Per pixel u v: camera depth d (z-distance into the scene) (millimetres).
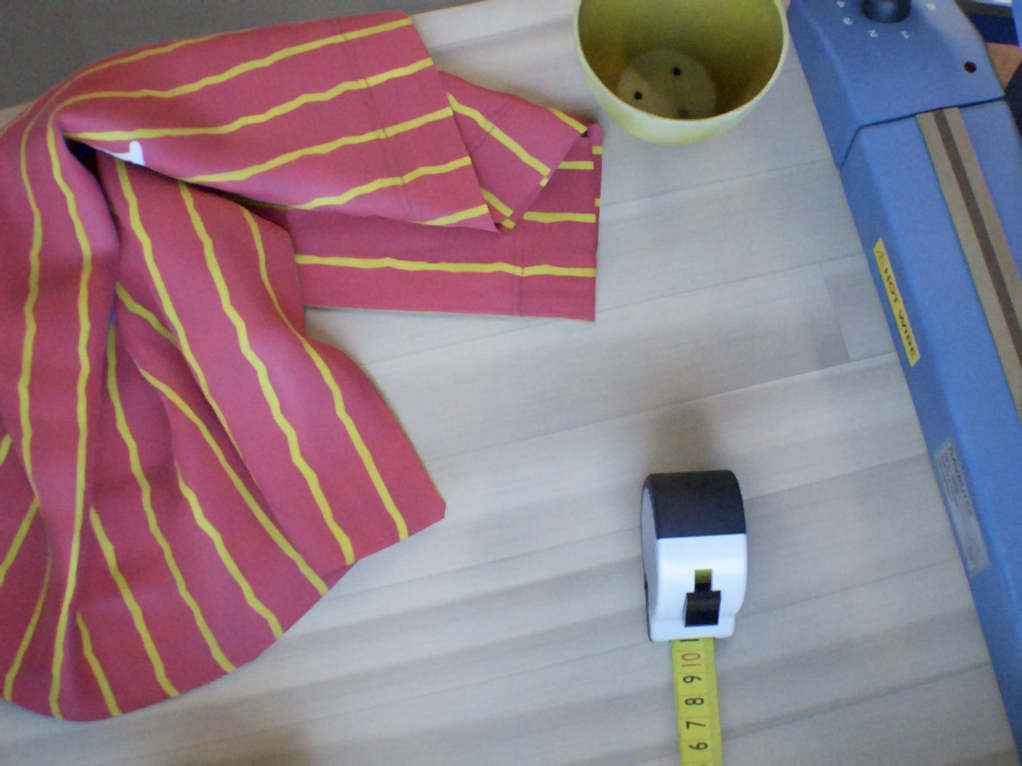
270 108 747
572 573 707
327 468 699
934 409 707
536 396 733
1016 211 719
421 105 762
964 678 704
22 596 678
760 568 714
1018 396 686
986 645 700
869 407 744
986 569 681
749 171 779
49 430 670
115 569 688
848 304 760
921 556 722
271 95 749
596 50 760
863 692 699
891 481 733
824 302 759
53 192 704
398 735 677
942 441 706
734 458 730
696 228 766
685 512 652
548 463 723
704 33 781
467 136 763
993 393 689
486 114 764
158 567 687
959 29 752
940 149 723
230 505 688
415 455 717
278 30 764
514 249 753
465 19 795
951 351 694
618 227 763
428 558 704
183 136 718
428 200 743
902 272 711
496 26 795
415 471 713
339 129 751
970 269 705
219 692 677
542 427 728
